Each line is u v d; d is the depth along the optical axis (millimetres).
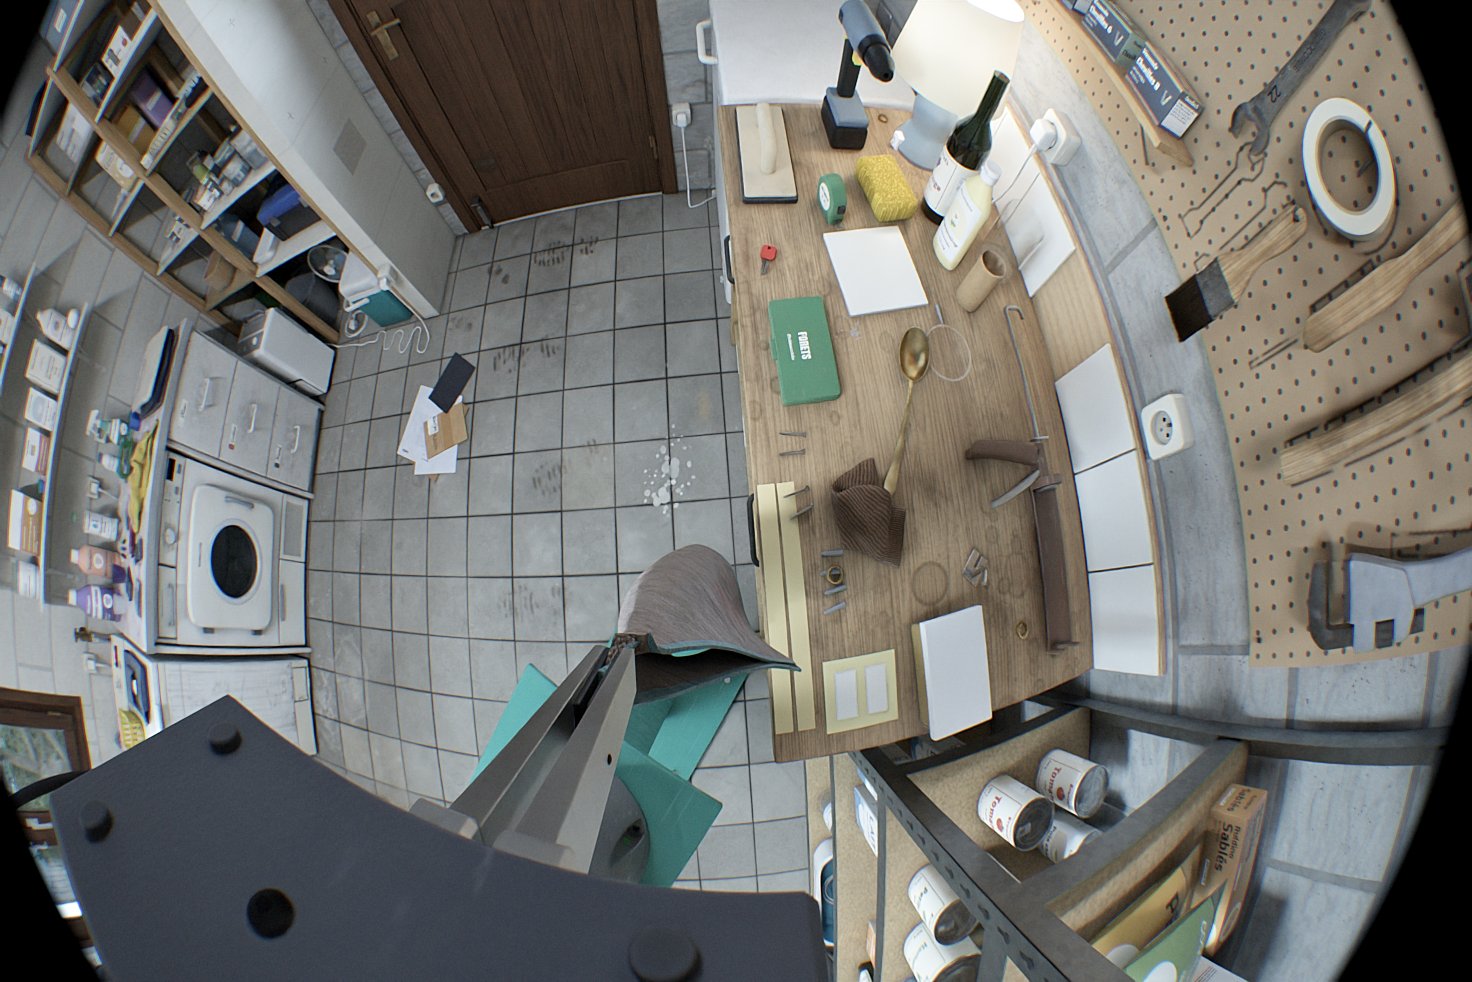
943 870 314
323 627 1366
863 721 525
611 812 462
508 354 1635
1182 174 284
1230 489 290
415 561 1443
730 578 458
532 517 1482
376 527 1474
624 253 1732
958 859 297
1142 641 415
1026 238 651
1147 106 267
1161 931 122
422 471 1524
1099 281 508
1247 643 236
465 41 990
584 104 1343
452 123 1263
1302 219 118
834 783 828
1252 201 189
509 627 1390
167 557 658
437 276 1657
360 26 769
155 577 588
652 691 163
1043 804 402
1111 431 500
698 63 1246
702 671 238
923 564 574
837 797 819
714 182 1778
